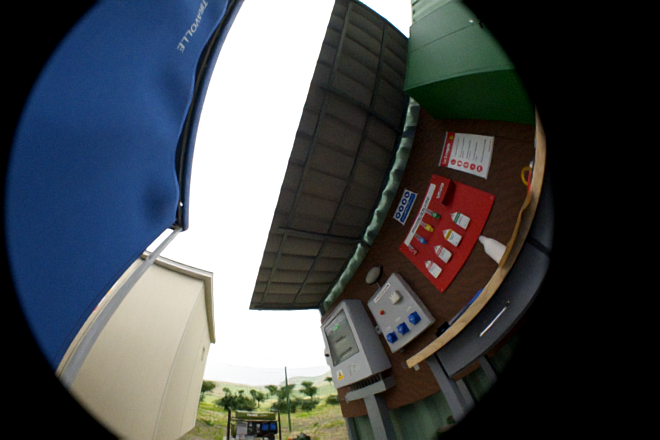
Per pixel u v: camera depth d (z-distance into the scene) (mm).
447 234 659
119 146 389
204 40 560
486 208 392
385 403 451
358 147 1348
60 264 162
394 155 1403
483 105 254
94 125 229
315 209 1549
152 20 190
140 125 460
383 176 1523
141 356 791
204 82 784
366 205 1649
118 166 430
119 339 788
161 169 782
